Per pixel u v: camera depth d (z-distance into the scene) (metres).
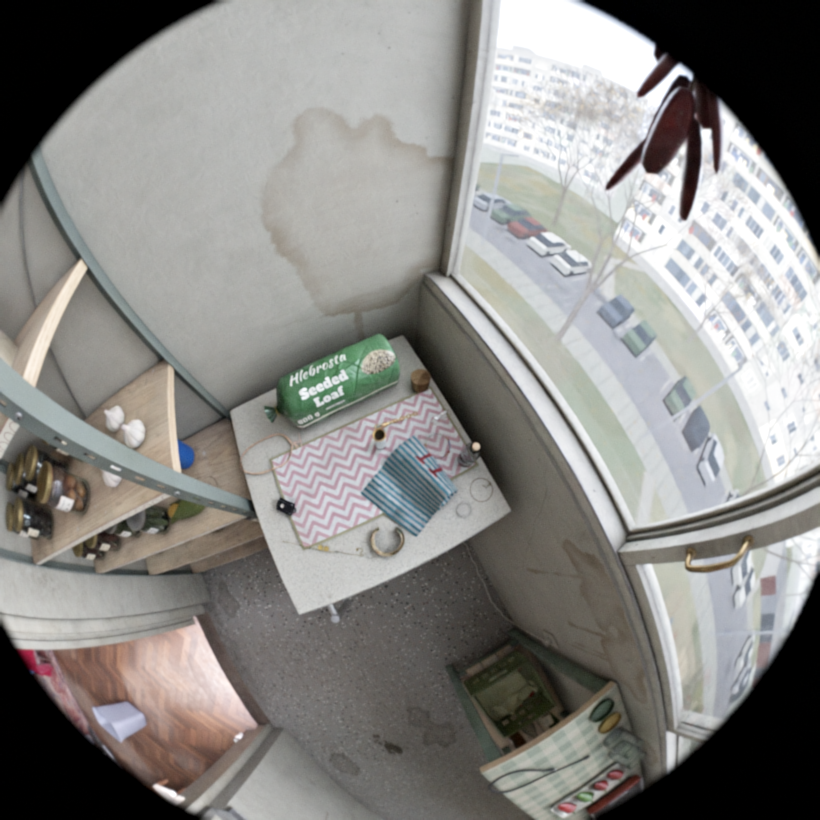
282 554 0.550
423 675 1.015
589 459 0.464
